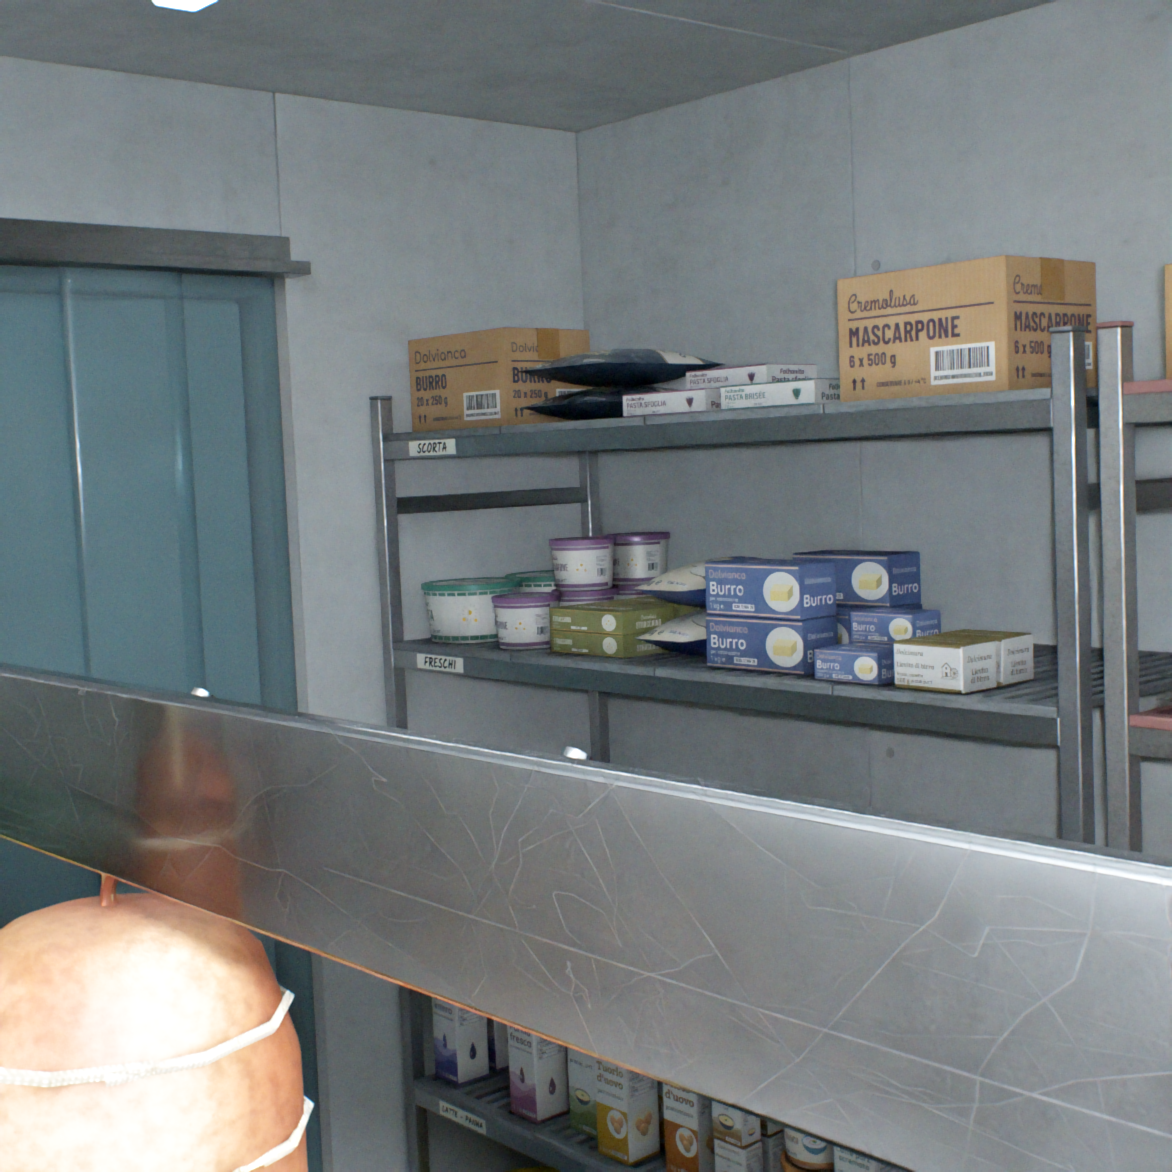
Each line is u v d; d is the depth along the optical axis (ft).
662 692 7.695
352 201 9.352
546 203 10.291
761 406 7.274
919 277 6.622
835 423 6.782
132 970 1.557
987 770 8.455
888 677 6.871
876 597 7.643
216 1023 1.578
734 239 9.492
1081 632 6.009
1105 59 7.649
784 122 9.140
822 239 9.001
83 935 1.589
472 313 9.933
